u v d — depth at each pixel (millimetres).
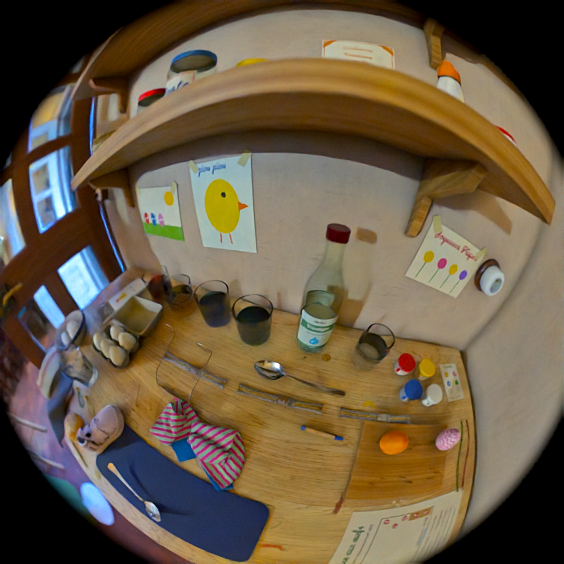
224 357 343
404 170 193
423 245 251
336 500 130
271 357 354
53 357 172
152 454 153
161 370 294
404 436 157
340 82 57
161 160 280
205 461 169
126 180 318
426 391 251
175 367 307
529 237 102
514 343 148
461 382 265
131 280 511
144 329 363
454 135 51
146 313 404
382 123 98
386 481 136
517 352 130
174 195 334
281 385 307
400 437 158
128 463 115
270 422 249
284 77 62
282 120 151
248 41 85
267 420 252
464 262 229
